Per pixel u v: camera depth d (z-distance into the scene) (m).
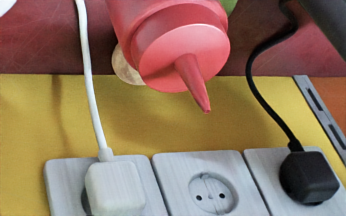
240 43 0.563
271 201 0.484
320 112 0.597
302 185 0.480
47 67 0.511
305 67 0.622
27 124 0.471
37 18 0.468
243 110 0.564
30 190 0.430
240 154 0.509
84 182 0.438
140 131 0.503
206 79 0.302
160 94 0.543
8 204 0.417
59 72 0.520
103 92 0.522
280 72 0.616
